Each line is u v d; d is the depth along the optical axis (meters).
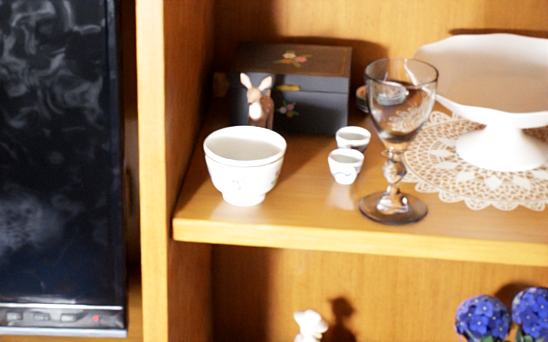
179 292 1.481
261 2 1.622
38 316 1.491
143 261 1.380
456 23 1.600
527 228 1.363
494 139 1.492
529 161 1.478
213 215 1.386
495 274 1.729
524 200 1.413
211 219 1.378
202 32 1.542
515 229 1.361
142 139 1.323
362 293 1.767
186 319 1.550
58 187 1.430
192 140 1.512
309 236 1.365
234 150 1.440
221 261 1.776
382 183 1.448
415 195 1.425
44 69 1.375
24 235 1.456
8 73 1.379
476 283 1.738
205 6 1.554
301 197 1.420
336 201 1.413
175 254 1.435
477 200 1.413
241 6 1.628
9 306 1.490
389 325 1.781
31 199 1.437
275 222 1.373
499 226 1.366
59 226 1.449
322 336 1.802
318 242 1.366
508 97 1.495
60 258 1.465
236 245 1.763
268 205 1.405
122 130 1.405
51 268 1.471
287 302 1.788
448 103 1.421
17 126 1.403
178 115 1.398
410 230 1.359
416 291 1.755
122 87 1.396
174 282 1.440
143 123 1.316
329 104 1.527
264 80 1.452
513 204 1.402
